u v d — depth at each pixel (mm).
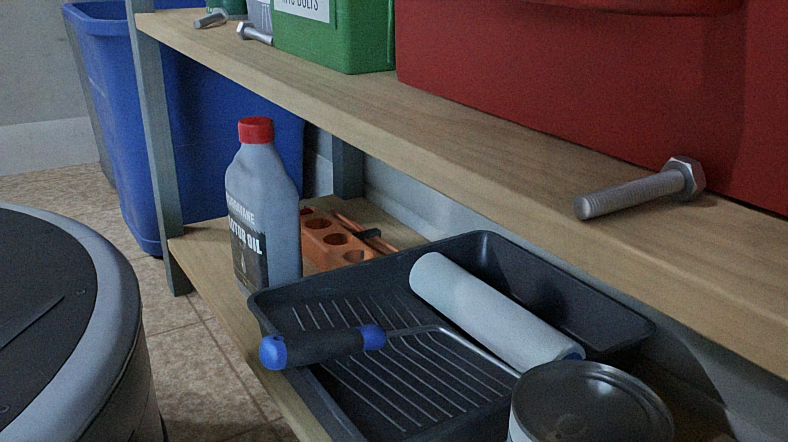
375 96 425
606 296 690
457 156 313
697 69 260
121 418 435
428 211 987
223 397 778
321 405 566
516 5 338
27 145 1462
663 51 272
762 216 251
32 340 434
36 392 385
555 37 320
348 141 389
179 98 997
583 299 713
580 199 241
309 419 602
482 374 616
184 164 1047
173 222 944
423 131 351
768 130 242
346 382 571
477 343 713
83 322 455
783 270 210
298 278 750
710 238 232
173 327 913
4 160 1448
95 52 965
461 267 761
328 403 526
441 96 417
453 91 402
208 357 851
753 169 250
